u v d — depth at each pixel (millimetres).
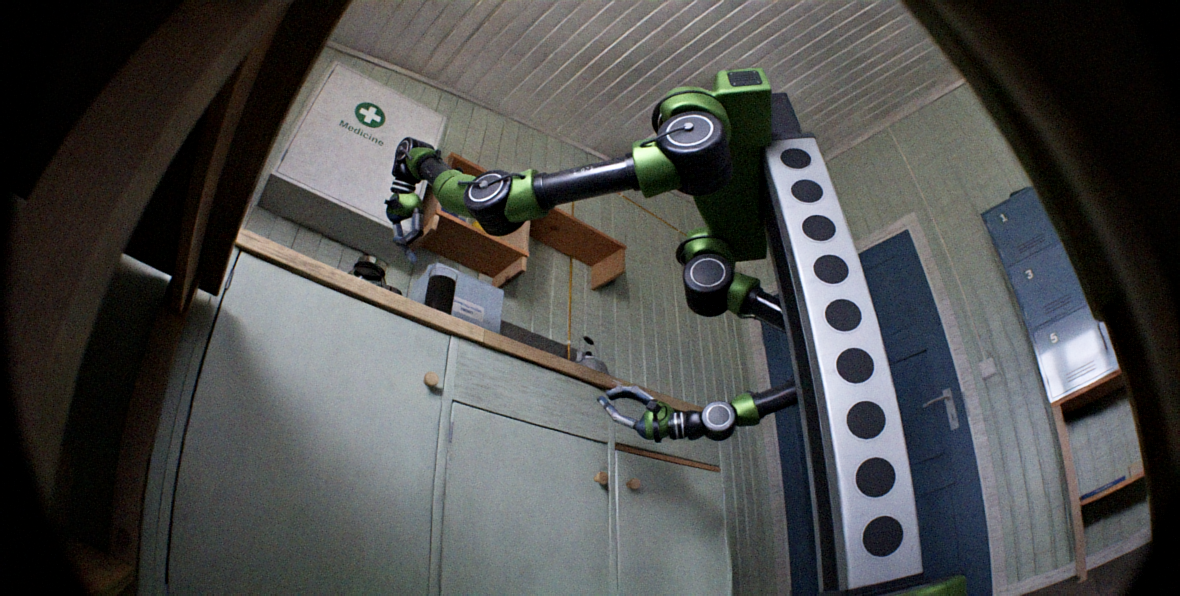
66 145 134
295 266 926
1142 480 1205
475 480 1028
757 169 1126
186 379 702
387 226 1591
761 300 1243
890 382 766
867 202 2853
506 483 1074
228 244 645
